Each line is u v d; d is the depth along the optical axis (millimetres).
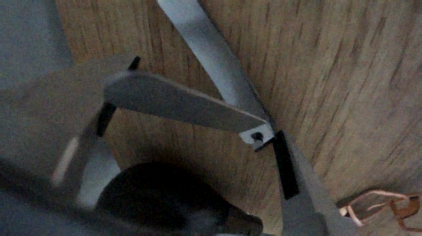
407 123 74
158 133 124
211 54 76
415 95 64
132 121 123
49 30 95
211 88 92
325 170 109
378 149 89
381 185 106
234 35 73
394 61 60
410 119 72
